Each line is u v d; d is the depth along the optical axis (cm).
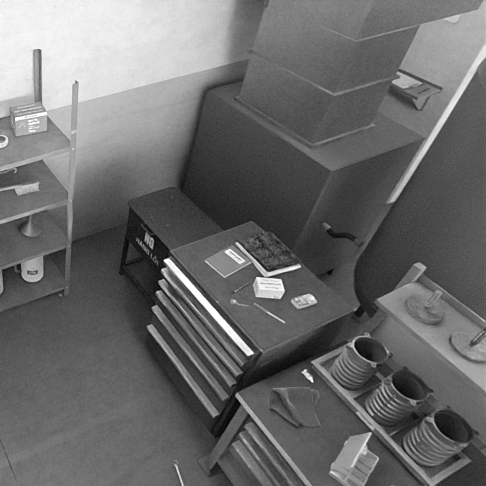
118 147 365.1
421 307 185.5
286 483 207.9
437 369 199.1
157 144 379.0
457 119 208.9
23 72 294.3
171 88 347.1
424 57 360.0
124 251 365.7
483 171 196.5
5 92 298.5
